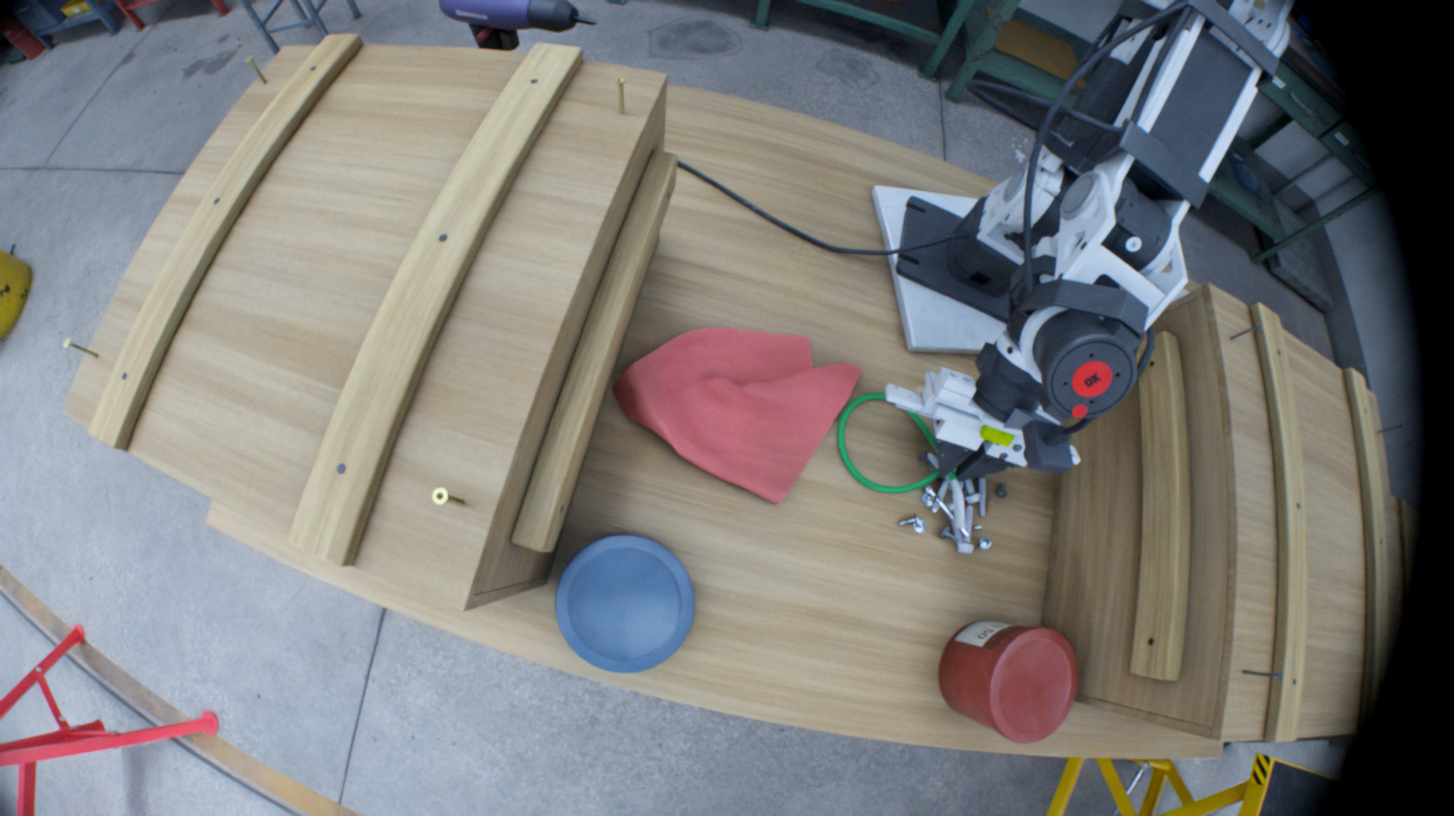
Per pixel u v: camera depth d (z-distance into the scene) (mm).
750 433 498
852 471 486
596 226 295
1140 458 371
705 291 538
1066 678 357
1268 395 280
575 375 317
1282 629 226
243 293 282
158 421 258
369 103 325
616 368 514
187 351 271
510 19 429
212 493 248
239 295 282
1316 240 1510
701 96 618
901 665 444
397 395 253
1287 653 217
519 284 284
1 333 1267
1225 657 234
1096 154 325
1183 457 313
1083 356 248
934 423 421
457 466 257
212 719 1004
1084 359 248
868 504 484
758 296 539
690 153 589
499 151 296
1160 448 332
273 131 306
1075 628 401
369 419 250
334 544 233
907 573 467
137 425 257
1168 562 298
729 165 586
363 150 312
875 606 459
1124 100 283
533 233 293
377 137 315
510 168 293
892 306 541
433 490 253
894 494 487
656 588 377
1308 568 244
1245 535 252
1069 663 359
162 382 265
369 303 280
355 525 237
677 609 373
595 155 310
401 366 257
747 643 449
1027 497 488
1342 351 1367
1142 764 836
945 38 1442
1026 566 469
